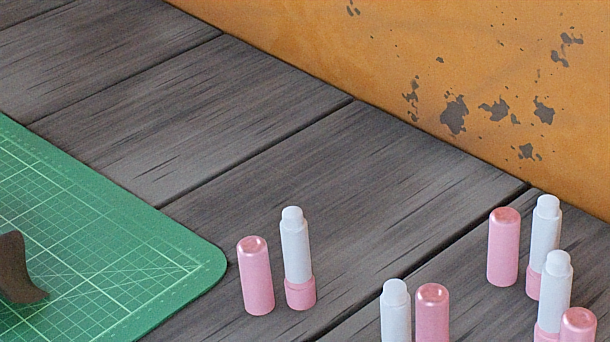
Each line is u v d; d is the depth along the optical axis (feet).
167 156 2.579
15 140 2.683
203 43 3.100
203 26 3.172
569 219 2.241
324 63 2.817
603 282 2.065
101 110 2.795
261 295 2.033
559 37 2.111
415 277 2.123
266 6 2.915
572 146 2.222
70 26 3.247
